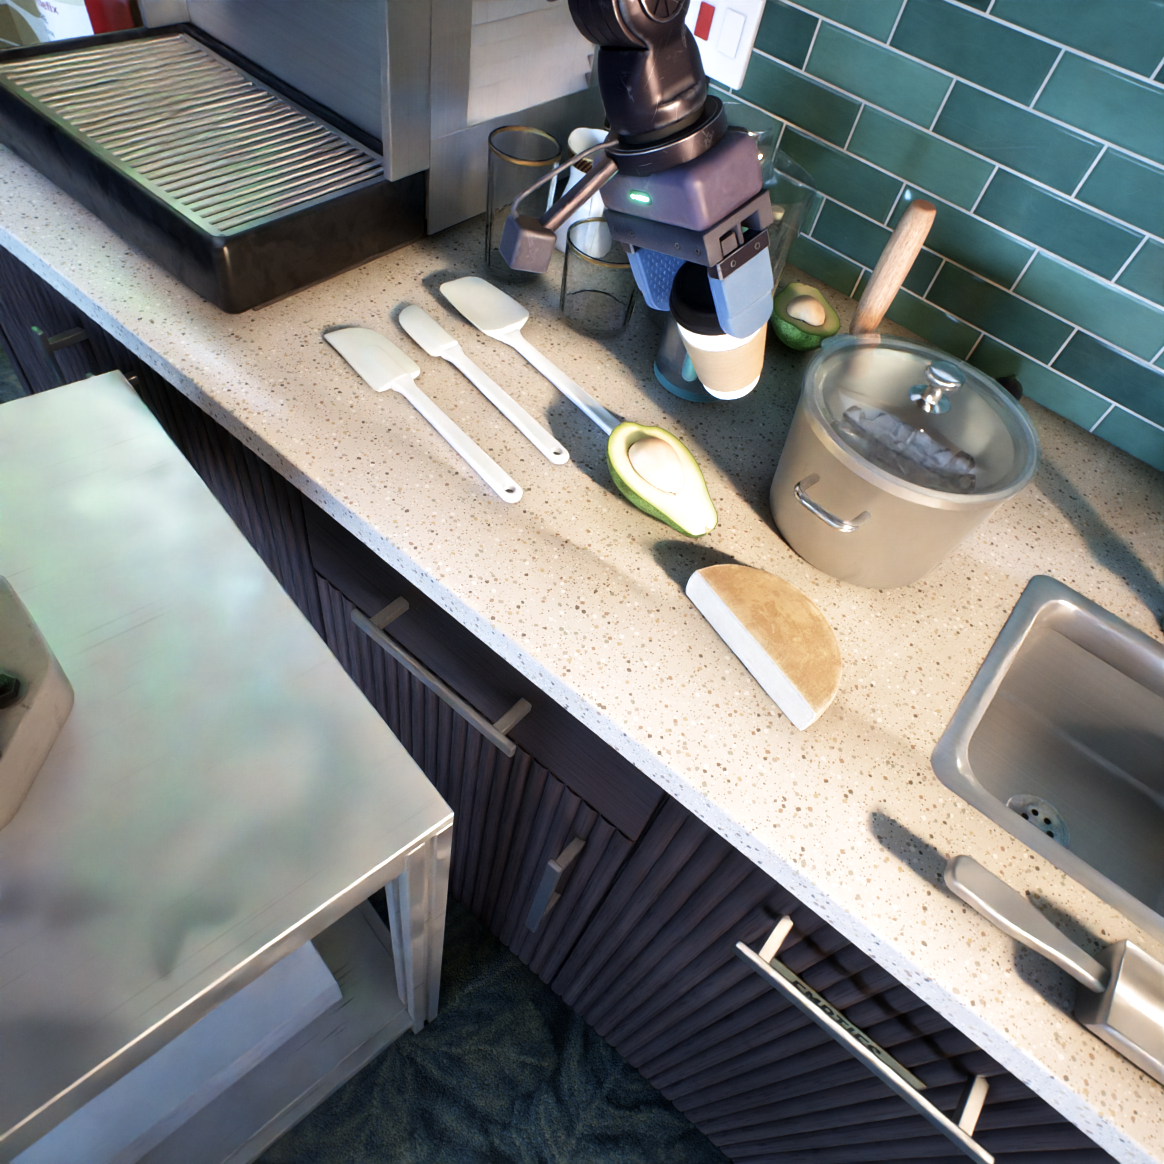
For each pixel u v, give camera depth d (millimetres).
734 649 603
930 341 916
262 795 545
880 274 670
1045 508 772
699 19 864
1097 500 793
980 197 803
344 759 570
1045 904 525
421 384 729
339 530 719
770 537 686
